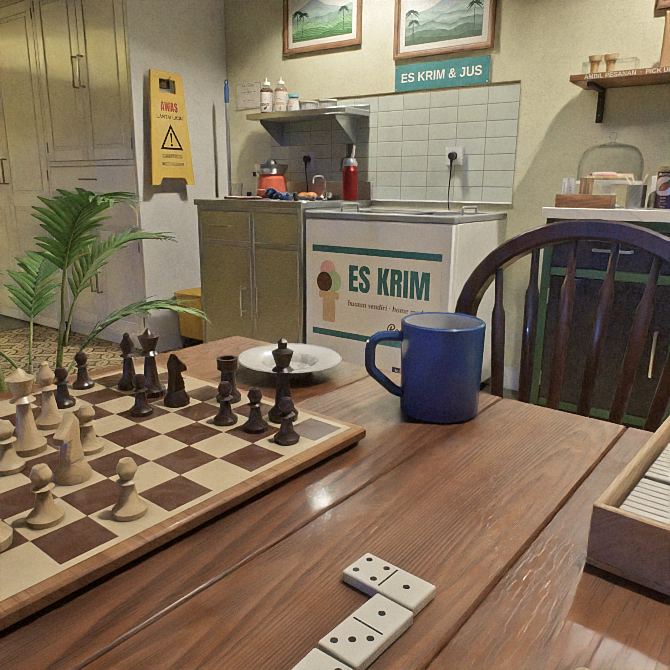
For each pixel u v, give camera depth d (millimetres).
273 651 289
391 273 2545
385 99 3073
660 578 332
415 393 571
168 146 3316
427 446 524
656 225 2099
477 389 577
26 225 4045
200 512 387
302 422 533
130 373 613
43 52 3554
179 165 3392
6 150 4009
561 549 373
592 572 351
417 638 298
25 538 355
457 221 2353
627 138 2470
